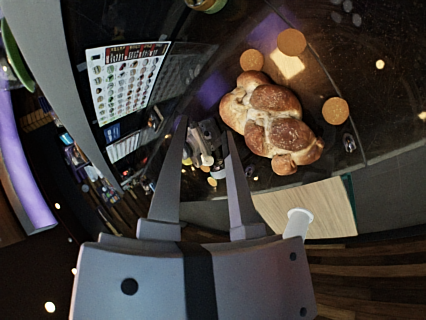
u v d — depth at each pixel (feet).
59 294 2.040
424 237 1.305
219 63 0.904
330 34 0.459
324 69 0.574
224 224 8.111
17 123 4.887
